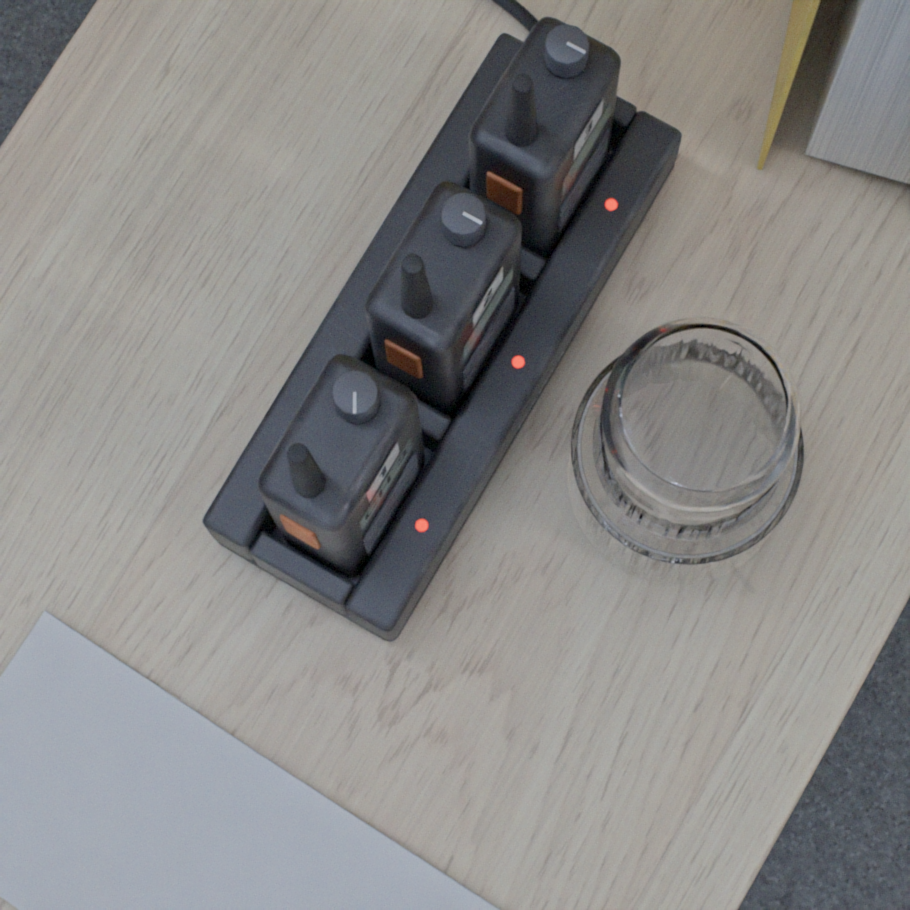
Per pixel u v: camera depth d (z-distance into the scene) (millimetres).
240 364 868
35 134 889
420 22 896
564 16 896
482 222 741
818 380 864
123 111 890
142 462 861
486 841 830
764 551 850
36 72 1831
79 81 893
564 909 824
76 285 876
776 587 848
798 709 838
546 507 855
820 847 1693
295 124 888
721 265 874
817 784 1703
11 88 1828
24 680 842
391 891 824
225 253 878
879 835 1694
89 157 887
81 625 849
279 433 816
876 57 763
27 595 851
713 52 892
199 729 838
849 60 773
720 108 887
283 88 891
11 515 858
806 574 848
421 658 844
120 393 867
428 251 754
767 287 871
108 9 900
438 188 760
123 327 872
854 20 757
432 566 819
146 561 853
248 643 846
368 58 893
